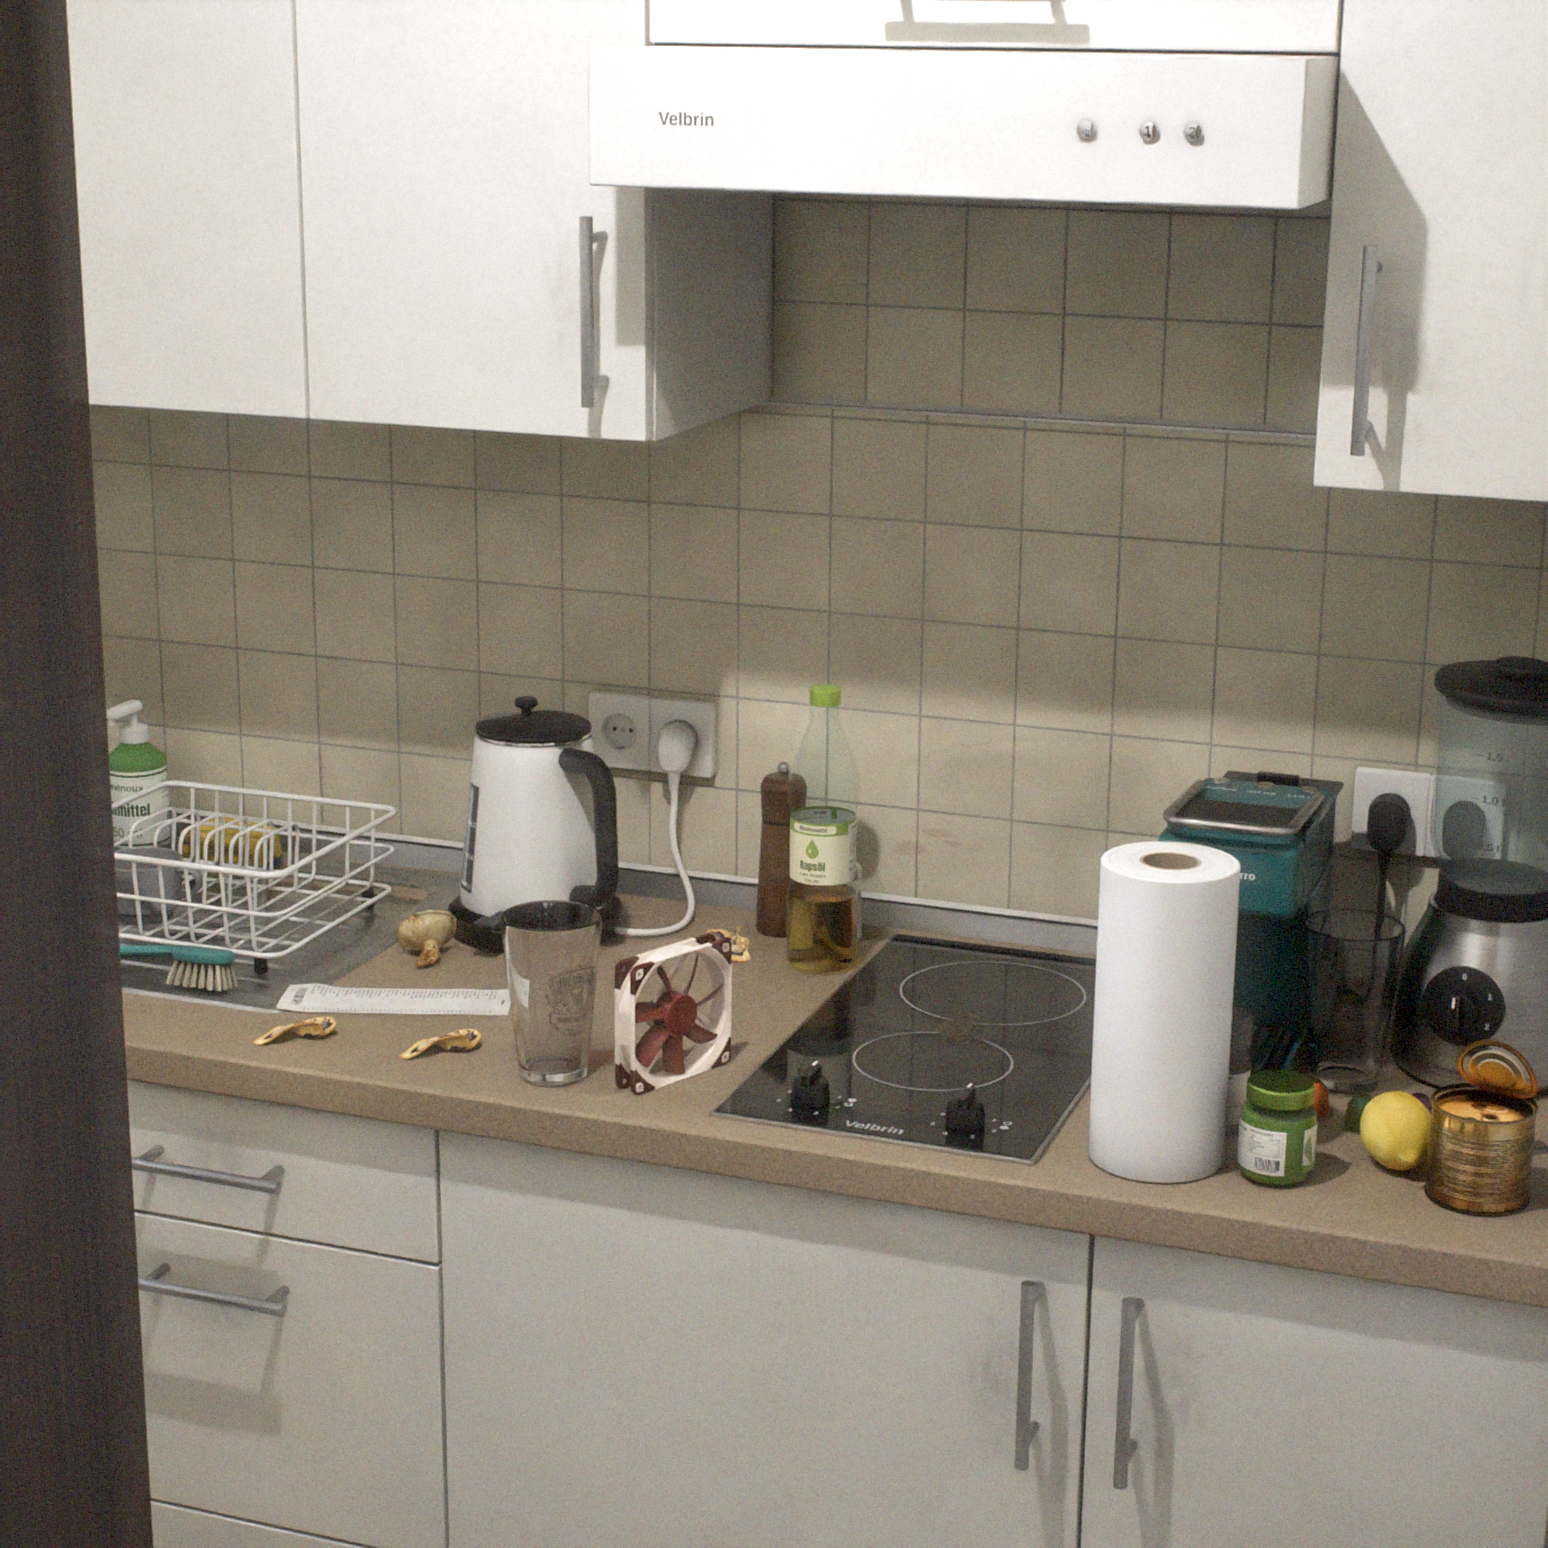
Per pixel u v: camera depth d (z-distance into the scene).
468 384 2.551
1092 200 2.178
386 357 2.574
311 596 3.039
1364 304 2.209
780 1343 2.396
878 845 2.875
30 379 0.776
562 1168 2.430
